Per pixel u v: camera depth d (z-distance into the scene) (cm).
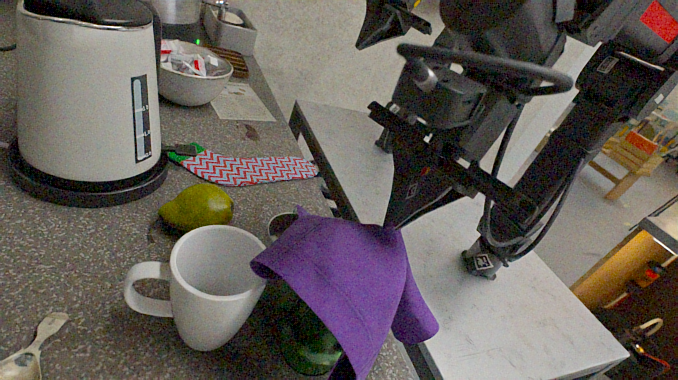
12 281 34.0
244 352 36.3
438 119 22.1
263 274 31.0
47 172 41.4
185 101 67.2
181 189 51.7
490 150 211.8
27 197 41.8
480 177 27.8
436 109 21.9
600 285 144.6
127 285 29.2
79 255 38.4
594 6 24.8
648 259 144.3
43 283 34.9
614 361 61.1
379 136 100.3
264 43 126.6
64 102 37.2
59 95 36.7
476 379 47.5
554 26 24.5
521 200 27.6
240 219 51.0
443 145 28.7
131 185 46.8
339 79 146.3
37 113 37.8
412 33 144.2
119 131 41.3
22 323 31.6
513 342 55.2
